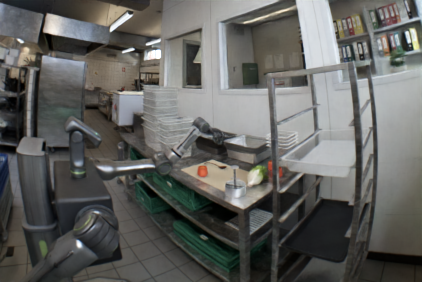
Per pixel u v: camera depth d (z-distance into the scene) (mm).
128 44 6708
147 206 1234
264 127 1456
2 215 432
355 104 583
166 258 737
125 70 9182
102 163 695
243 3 1993
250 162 1148
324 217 695
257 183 848
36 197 285
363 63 807
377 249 474
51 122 2352
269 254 685
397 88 876
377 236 533
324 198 916
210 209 930
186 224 971
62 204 295
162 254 775
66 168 494
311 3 1462
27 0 3735
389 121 846
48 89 2523
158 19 5278
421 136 669
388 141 803
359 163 492
